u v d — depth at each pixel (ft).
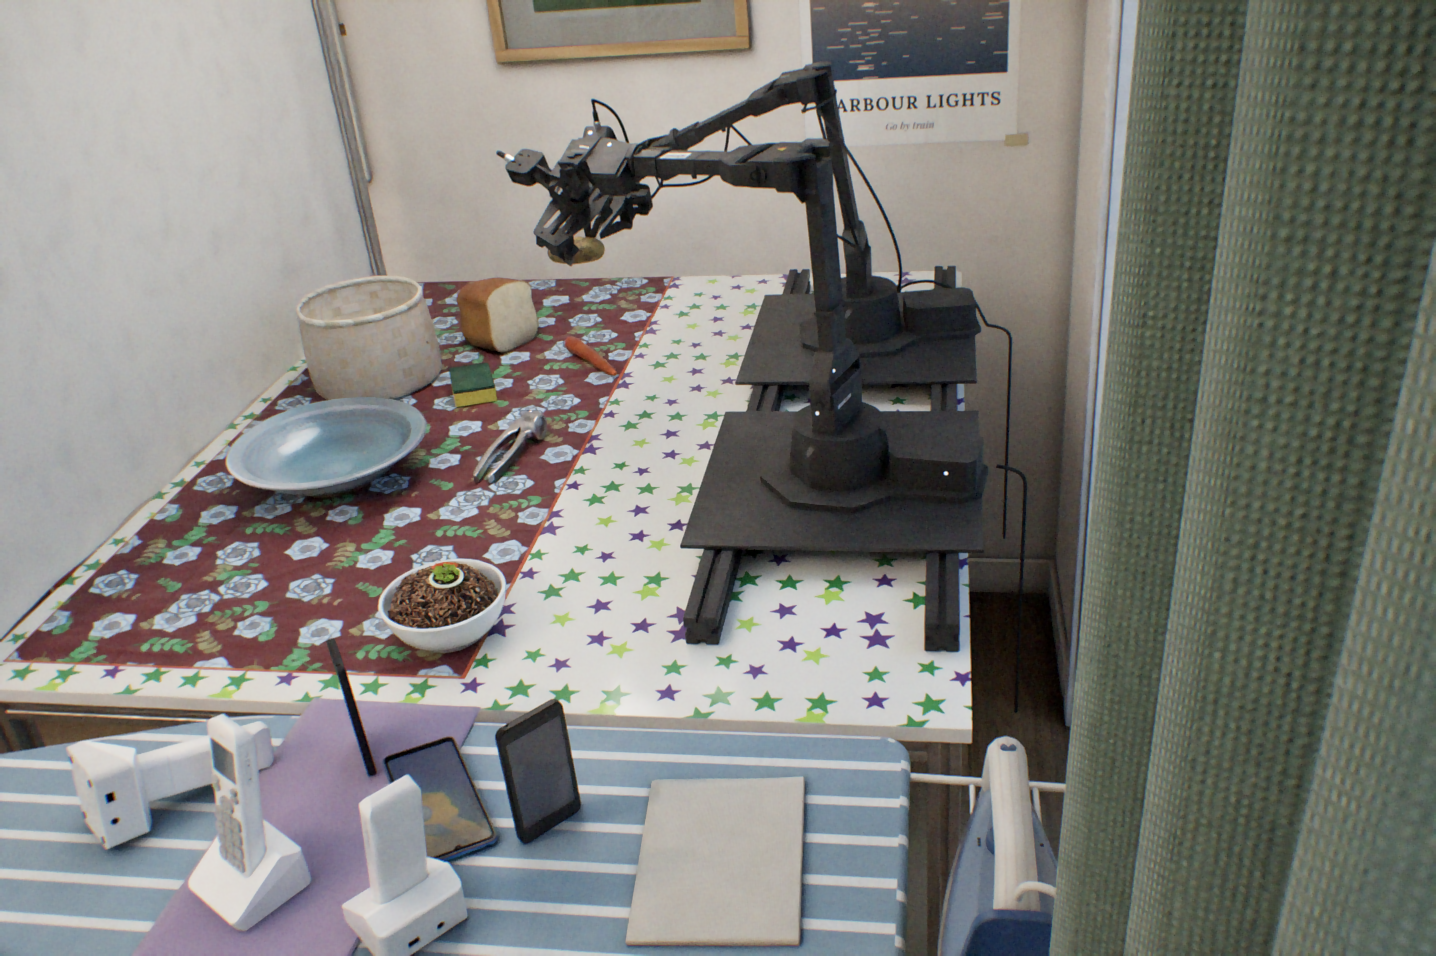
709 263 8.976
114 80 6.084
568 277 9.190
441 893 3.588
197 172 6.768
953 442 5.500
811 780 4.064
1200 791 0.886
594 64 8.399
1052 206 8.418
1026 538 9.706
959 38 7.977
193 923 3.738
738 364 7.209
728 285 8.325
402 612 4.915
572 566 5.494
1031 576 9.814
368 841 3.374
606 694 4.705
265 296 7.428
